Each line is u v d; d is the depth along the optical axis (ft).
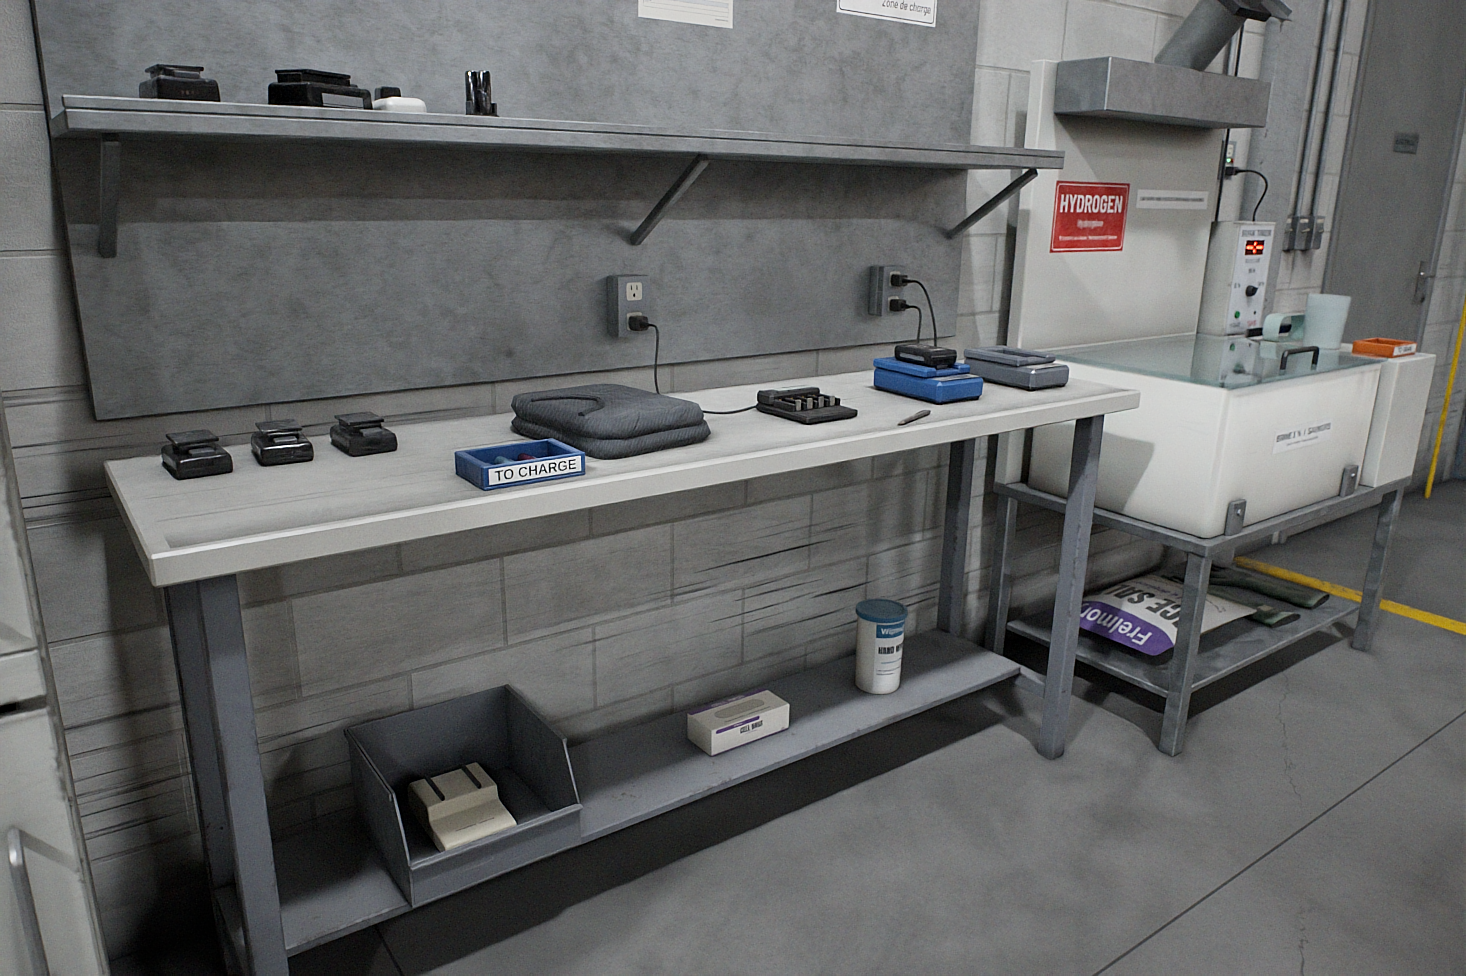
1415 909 6.352
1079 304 9.027
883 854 6.838
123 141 4.821
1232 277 9.998
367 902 5.314
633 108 6.344
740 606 7.936
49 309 4.859
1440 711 8.859
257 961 4.488
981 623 9.823
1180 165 9.439
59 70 4.610
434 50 5.563
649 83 6.367
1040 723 8.574
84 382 5.016
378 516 4.193
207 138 4.607
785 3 6.813
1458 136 13.536
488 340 6.144
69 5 4.574
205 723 5.253
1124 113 8.112
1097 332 9.280
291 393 5.547
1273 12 8.341
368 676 6.264
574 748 6.828
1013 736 8.361
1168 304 9.853
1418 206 13.399
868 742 8.236
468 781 6.033
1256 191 10.651
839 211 7.508
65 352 4.939
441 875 5.332
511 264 6.116
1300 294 12.028
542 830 5.650
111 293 4.940
